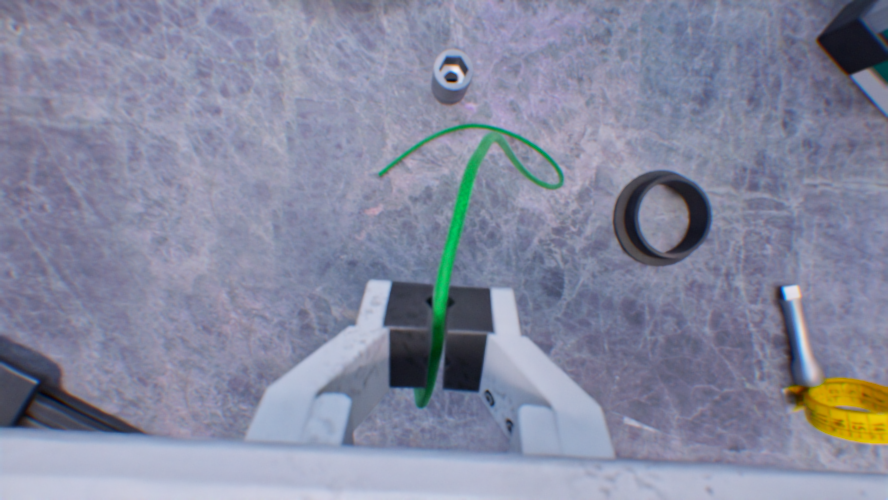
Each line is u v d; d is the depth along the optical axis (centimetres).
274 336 30.3
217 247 29.7
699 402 33.7
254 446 5.5
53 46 28.3
